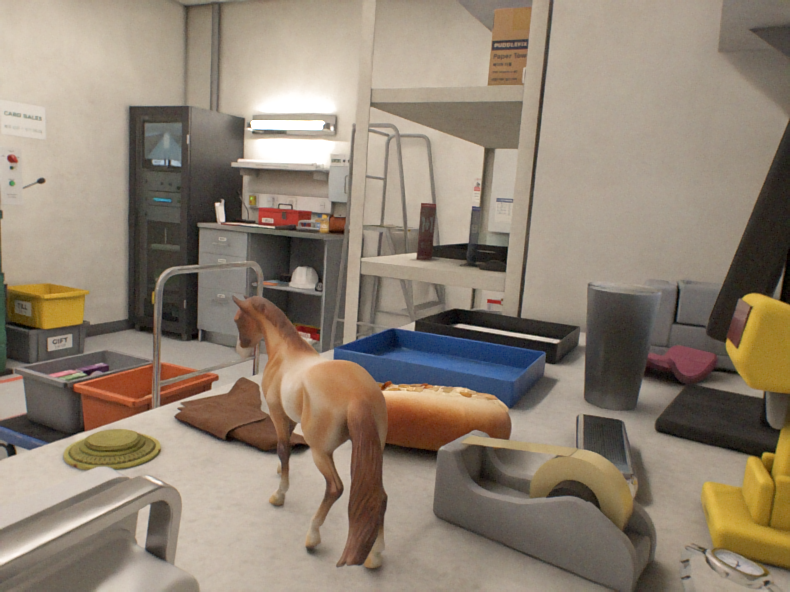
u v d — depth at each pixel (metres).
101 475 0.230
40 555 0.176
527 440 0.647
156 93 4.897
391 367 0.807
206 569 0.389
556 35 1.251
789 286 0.668
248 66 4.853
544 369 0.949
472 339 1.041
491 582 0.396
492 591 0.387
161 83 4.928
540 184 1.297
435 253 1.786
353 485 0.358
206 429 0.599
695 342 1.013
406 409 0.580
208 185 4.659
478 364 0.935
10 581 0.198
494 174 3.922
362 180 1.506
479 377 0.756
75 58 4.252
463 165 4.158
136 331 4.915
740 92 1.121
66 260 4.390
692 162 1.167
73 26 4.209
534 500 0.426
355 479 0.358
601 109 1.228
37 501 0.208
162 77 4.929
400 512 0.478
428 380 0.786
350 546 0.349
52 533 0.181
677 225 1.190
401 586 0.385
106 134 4.545
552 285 1.309
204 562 0.396
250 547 0.416
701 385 0.919
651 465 0.604
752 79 1.110
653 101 1.185
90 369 2.655
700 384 0.924
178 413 0.632
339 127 4.549
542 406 0.765
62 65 4.175
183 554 0.403
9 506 0.203
